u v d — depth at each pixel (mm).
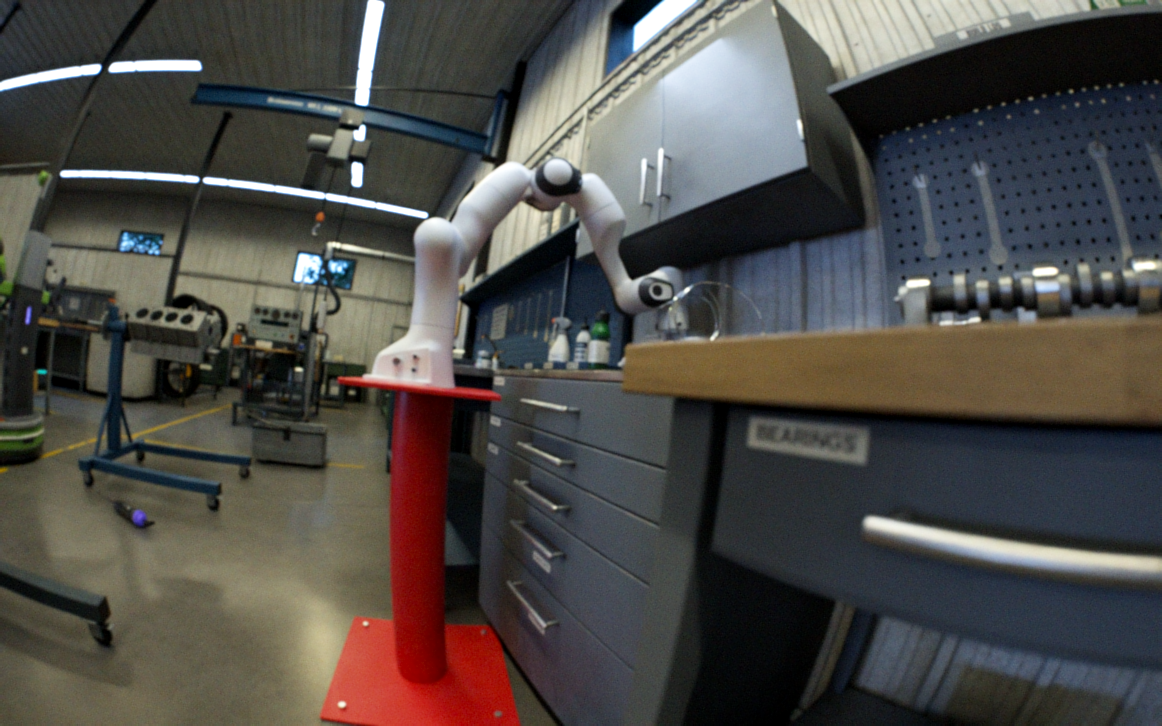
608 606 611
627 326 1581
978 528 118
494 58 3632
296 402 4205
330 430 4408
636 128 1150
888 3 614
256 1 2030
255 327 3596
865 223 797
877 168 715
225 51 2561
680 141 960
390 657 876
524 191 950
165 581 751
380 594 1229
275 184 6365
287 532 1501
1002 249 470
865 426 184
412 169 6310
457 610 1243
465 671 895
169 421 2755
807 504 208
